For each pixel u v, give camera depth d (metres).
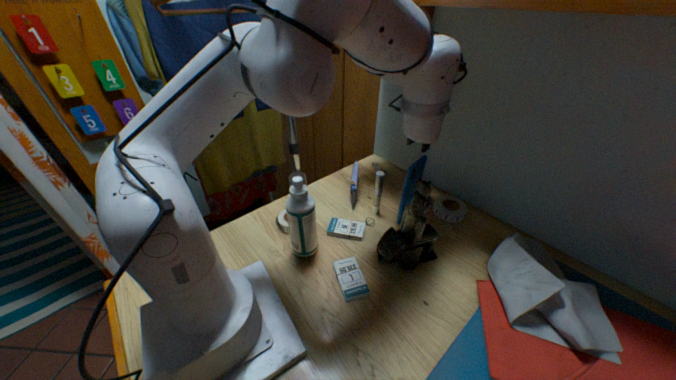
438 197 0.653
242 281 0.385
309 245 0.507
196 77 0.251
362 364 0.379
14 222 1.829
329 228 0.577
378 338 0.408
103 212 0.216
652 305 0.455
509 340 0.383
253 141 1.060
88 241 1.117
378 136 0.821
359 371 0.372
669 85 0.357
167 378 0.307
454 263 0.522
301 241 0.495
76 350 1.200
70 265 1.553
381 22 0.256
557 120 0.464
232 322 0.337
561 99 0.449
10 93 1.067
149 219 0.214
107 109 1.089
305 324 0.424
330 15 0.224
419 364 0.380
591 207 0.478
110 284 0.207
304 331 0.415
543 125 0.483
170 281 0.252
